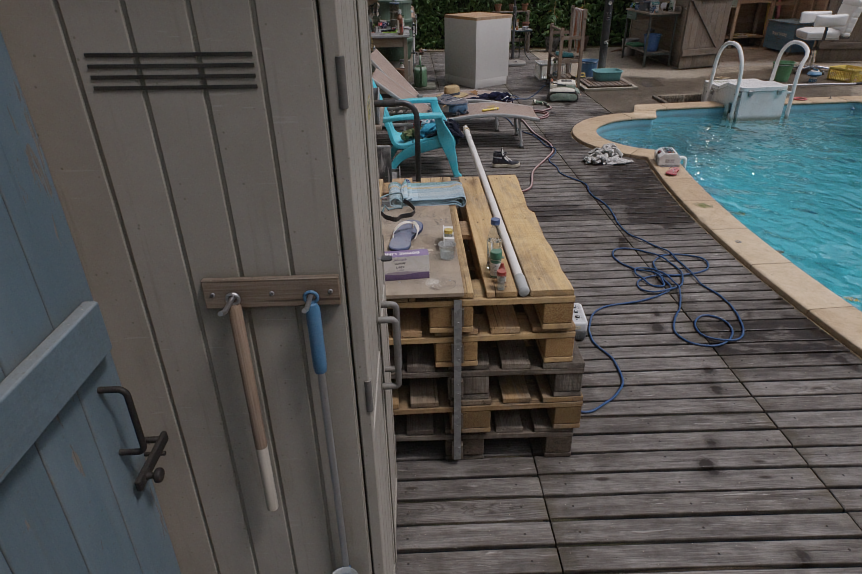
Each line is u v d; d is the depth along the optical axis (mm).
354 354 1071
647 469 2232
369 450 1179
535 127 6724
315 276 983
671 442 2349
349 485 1218
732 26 11468
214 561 1311
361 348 1065
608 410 2518
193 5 798
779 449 2311
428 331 2044
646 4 10017
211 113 867
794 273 3494
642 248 3913
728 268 3627
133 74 835
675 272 3597
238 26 811
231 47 823
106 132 871
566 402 2153
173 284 989
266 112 867
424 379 2247
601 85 8516
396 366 1447
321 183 917
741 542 1953
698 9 9353
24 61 824
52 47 817
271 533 1274
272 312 1021
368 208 1271
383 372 1489
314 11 809
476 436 2227
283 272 986
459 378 2065
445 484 2177
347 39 960
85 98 852
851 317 3067
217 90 848
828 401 2551
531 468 2238
